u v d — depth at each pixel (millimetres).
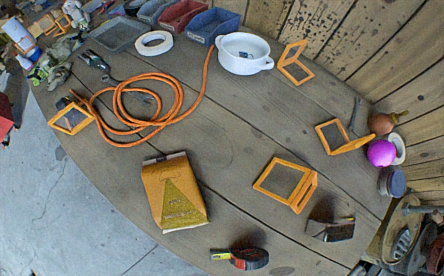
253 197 340
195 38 483
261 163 367
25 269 696
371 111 422
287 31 457
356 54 352
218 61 468
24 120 1331
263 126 397
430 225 297
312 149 377
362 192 332
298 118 406
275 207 331
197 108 412
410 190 472
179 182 309
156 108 412
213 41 482
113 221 1039
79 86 443
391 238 324
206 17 490
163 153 376
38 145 1232
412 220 334
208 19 506
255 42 411
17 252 766
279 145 381
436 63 157
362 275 508
